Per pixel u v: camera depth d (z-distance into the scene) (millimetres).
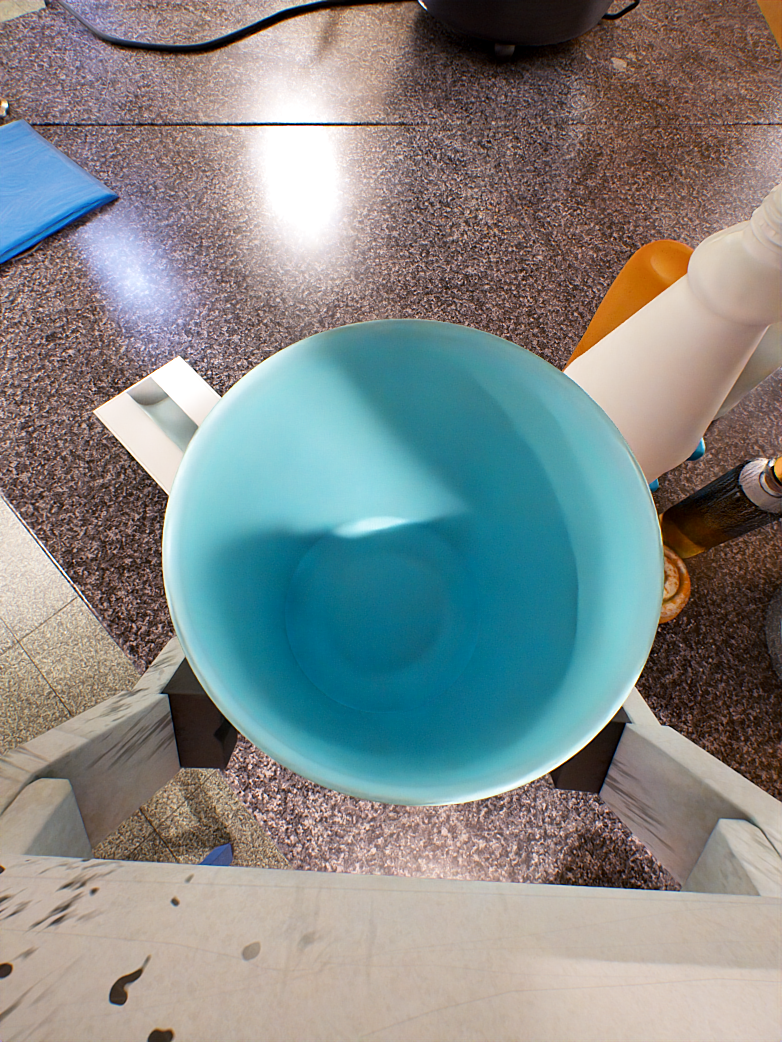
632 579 68
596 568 79
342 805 306
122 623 339
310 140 540
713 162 570
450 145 552
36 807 55
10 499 367
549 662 85
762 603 373
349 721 106
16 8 2122
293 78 580
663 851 73
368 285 467
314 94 571
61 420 394
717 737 335
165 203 491
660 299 203
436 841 302
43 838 53
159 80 563
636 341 211
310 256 476
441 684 144
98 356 418
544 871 300
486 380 81
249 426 74
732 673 352
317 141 540
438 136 556
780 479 279
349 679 148
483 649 134
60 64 563
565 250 501
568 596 89
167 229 478
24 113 528
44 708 1122
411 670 152
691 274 181
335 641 153
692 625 363
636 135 580
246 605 95
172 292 449
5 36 576
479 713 94
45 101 537
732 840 58
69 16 598
